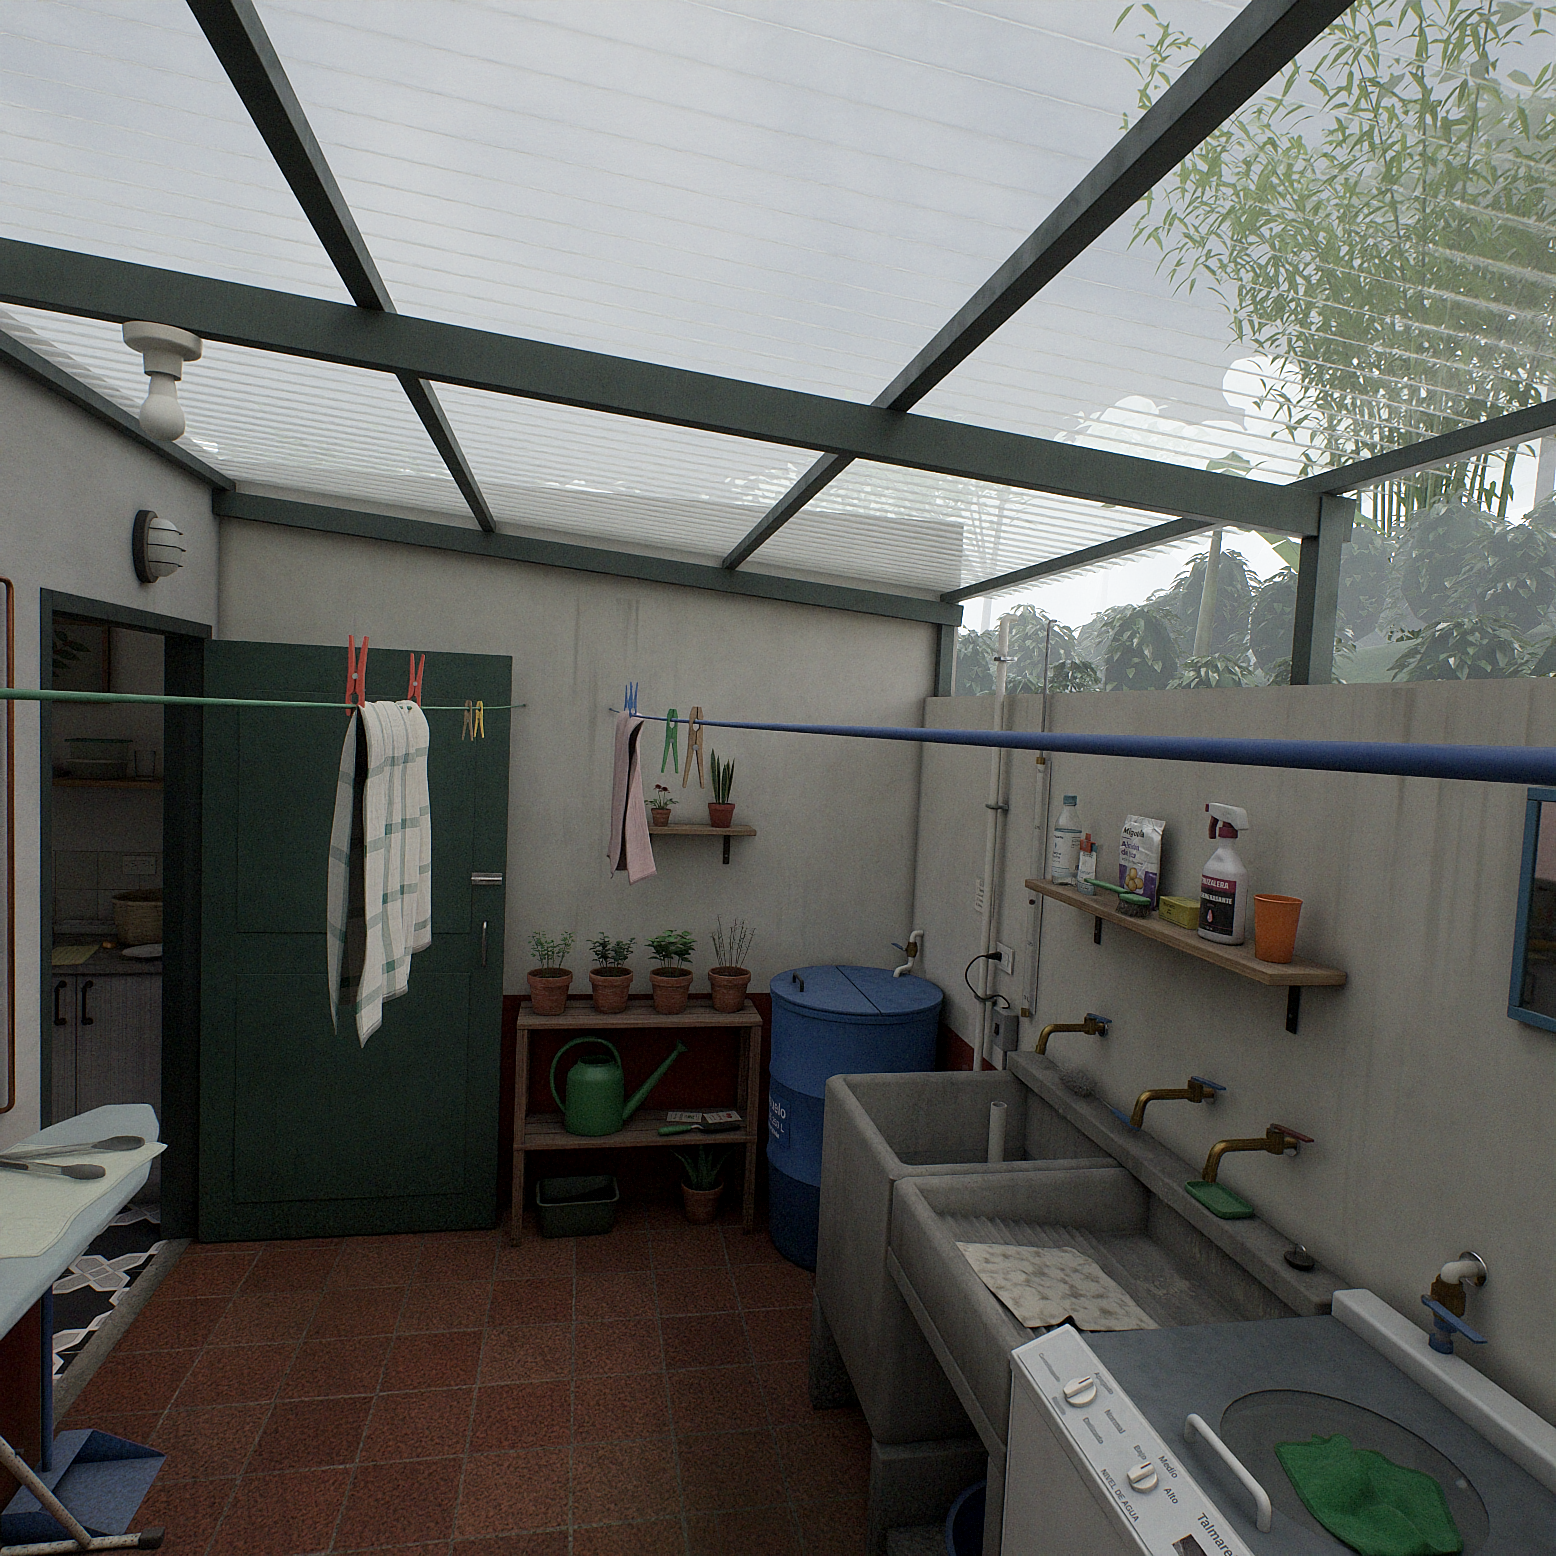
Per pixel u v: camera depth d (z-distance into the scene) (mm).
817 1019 3267
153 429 1474
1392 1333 1469
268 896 3300
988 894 3071
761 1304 3148
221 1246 3337
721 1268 3344
